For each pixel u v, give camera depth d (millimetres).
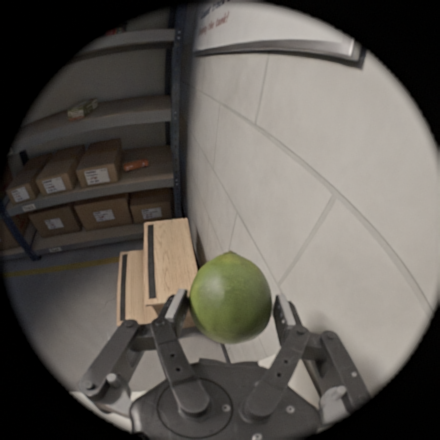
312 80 174
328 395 64
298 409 56
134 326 101
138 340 100
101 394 56
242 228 445
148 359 825
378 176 136
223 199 542
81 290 1015
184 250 815
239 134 379
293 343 95
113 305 997
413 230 110
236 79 341
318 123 187
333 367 77
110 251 1259
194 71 631
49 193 840
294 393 65
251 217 392
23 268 990
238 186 430
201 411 52
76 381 626
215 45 365
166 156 1241
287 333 110
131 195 1268
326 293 218
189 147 908
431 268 94
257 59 257
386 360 125
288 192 266
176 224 916
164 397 62
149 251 786
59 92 795
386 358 126
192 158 874
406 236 117
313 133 199
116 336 91
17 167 954
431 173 87
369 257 156
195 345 918
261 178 330
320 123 185
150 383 737
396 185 120
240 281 131
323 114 177
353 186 164
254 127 319
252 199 376
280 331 121
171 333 100
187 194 1174
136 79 976
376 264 149
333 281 205
